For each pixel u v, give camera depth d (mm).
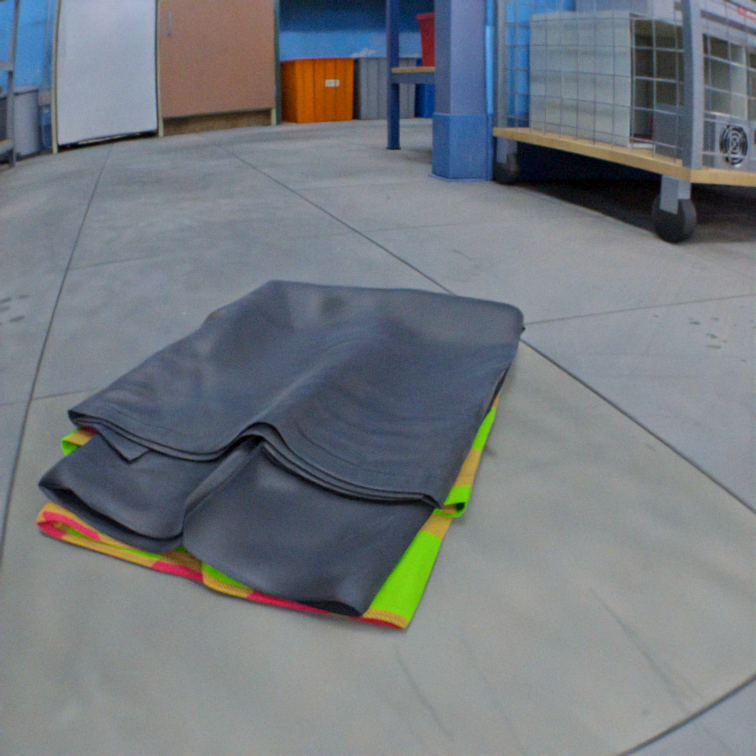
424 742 228
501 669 261
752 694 227
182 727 230
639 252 865
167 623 283
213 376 466
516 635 278
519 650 270
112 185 1536
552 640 274
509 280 737
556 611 290
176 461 384
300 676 259
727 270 804
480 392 434
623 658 260
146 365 453
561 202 1182
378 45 3647
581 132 1173
